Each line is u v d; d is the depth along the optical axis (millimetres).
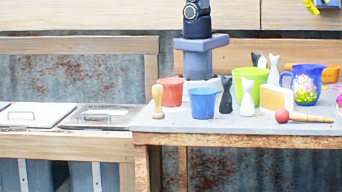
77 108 2841
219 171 3007
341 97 2074
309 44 2695
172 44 2927
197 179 3030
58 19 2879
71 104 2827
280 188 2988
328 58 2694
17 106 2816
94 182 2577
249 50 2741
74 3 2853
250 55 2745
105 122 2549
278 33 2844
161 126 2097
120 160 2450
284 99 2116
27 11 2895
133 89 3007
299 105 2287
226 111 2201
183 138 2099
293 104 2305
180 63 2800
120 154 2445
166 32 2931
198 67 2456
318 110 2221
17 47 2897
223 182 3023
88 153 2466
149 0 2796
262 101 2214
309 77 2241
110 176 2562
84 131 2509
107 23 2846
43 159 2592
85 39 2838
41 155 2500
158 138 2112
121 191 2477
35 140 2491
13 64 3074
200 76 2463
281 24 2726
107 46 2828
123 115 2640
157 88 2147
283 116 2065
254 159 2966
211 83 2446
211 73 2489
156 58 2795
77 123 2545
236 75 2264
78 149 2469
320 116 2150
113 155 2451
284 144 2049
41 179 2616
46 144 2487
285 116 2066
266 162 2972
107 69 3001
